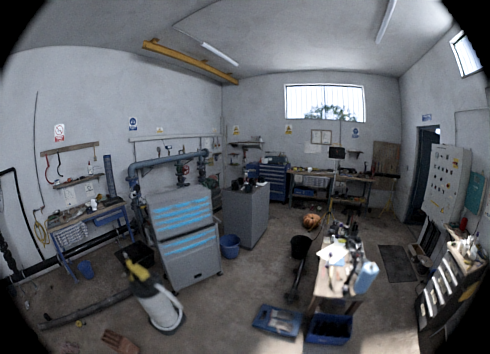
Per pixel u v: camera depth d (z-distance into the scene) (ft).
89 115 5.207
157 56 7.595
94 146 5.657
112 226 6.898
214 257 5.375
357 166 10.661
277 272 5.778
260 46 7.697
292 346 2.594
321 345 2.391
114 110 6.449
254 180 7.635
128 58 6.198
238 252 7.160
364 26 3.707
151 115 8.695
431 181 3.940
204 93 12.677
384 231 7.170
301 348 2.465
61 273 3.147
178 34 5.769
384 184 9.633
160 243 4.006
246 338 3.024
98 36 3.459
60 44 2.055
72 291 2.711
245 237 7.202
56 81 2.913
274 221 10.010
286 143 13.065
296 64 9.863
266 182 8.318
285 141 13.067
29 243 1.999
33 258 1.974
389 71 6.788
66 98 3.775
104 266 4.887
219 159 15.824
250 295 4.705
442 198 2.953
